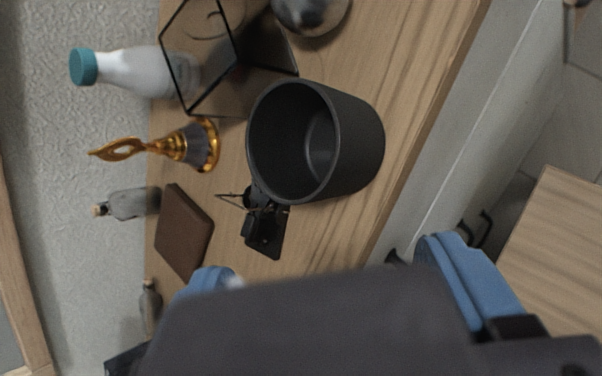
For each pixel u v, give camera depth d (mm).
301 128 265
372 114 226
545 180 242
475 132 333
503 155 541
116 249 511
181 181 410
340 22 216
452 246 82
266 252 369
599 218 228
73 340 558
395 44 204
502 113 366
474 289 69
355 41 218
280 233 345
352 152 209
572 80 658
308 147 280
